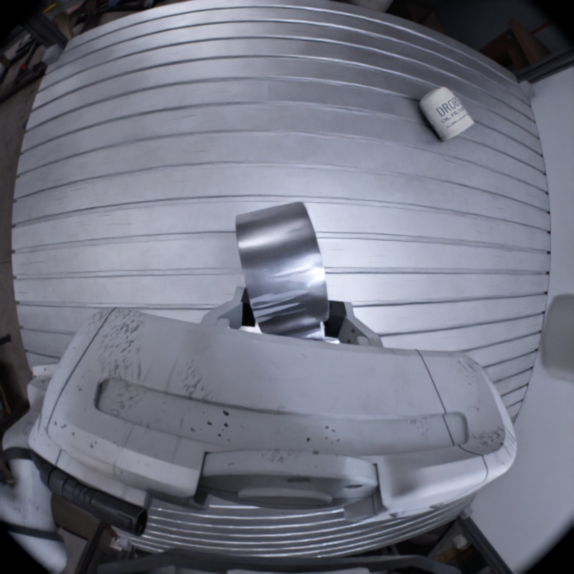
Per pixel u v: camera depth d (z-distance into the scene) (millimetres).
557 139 351
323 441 76
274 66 349
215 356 97
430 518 557
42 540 84
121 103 329
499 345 468
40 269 350
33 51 735
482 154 405
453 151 398
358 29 346
